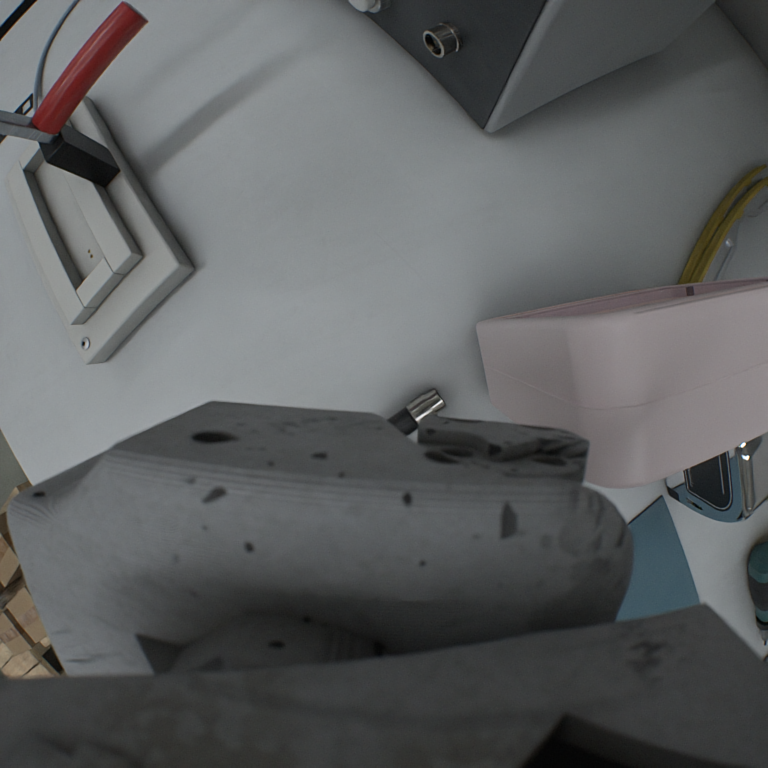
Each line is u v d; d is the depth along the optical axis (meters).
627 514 0.221
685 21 0.119
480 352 0.208
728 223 0.170
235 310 0.207
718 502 0.157
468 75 0.148
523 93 0.144
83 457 0.224
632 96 0.179
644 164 0.187
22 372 0.216
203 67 0.184
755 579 0.207
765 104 0.168
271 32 0.179
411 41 0.160
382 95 0.187
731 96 0.171
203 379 0.213
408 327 0.207
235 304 0.207
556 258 0.199
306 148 0.193
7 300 0.208
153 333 0.210
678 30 0.131
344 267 0.203
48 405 0.219
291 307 0.206
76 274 0.183
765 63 0.158
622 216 0.193
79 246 0.183
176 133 0.191
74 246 0.183
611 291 0.200
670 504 0.219
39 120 0.107
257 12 0.176
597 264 0.198
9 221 0.199
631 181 0.189
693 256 0.191
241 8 0.175
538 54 0.109
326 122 0.190
